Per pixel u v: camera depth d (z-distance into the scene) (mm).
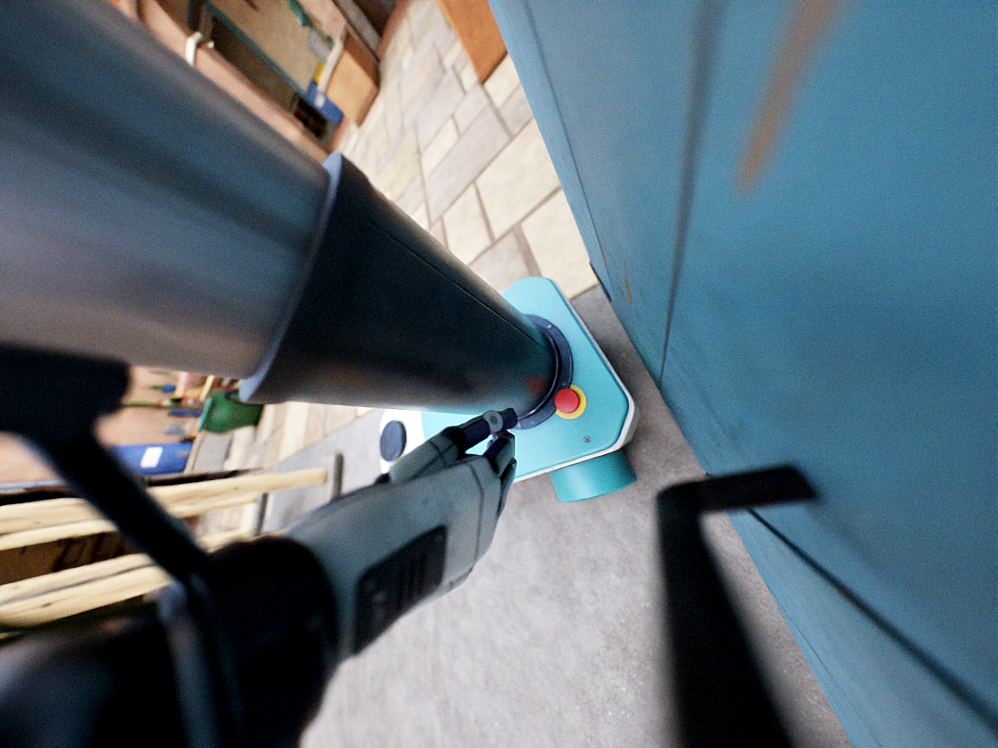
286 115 3804
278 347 94
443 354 155
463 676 518
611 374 283
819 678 202
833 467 52
